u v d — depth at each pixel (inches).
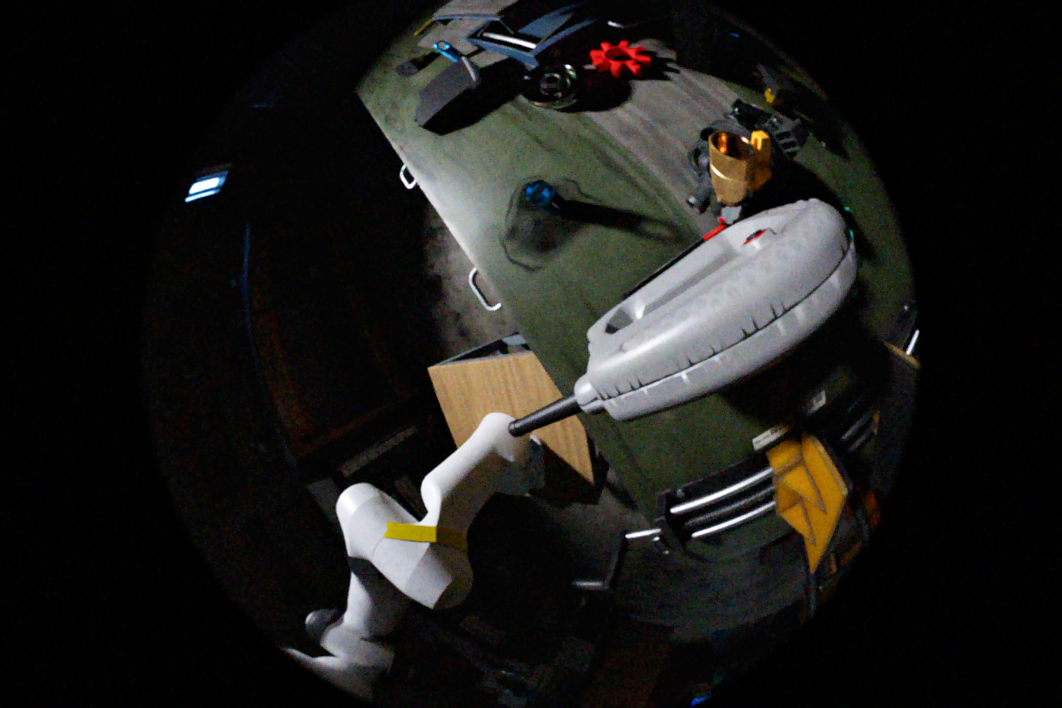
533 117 8.55
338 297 49.83
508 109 8.84
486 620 26.09
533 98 7.22
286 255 50.24
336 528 22.27
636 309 5.92
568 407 5.54
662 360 3.37
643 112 6.36
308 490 22.04
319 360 50.90
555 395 17.24
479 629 23.63
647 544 37.55
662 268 8.29
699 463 9.59
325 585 20.03
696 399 3.29
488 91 8.29
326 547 27.45
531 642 31.29
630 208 8.36
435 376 22.93
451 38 7.33
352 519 8.67
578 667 22.22
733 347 2.57
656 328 3.49
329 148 57.30
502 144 9.72
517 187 10.18
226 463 15.23
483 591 45.93
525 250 10.98
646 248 8.59
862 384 3.28
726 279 2.62
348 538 8.11
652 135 6.69
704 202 5.75
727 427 8.57
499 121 9.30
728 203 4.31
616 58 5.29
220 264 25.61
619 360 4.00
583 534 44.65
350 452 31.31
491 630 24.59
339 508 9.21
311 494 22.10
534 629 36.69
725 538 9.31
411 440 41.66
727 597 28.76
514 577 40.42
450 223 12.47
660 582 39.01
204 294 18.13
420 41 8.09
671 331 3.21
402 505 32.87
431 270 42.77
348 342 52.11
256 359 22.71
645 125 6.62
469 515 12.41
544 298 11.24
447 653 22.71
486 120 9.55
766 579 21.10
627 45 4.16
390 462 36.03
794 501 5.15
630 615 50.79
